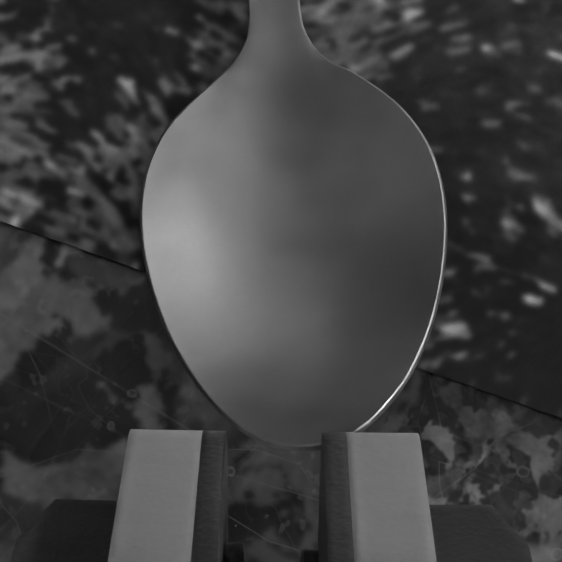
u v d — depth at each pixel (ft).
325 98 0.762
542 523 0.756
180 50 0.772
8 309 0.770
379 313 0.726
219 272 0.743
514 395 0.754
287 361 0.719
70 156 0.768
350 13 0.772
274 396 0.701
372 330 0.722
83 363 0.767
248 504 0.760
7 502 0.762
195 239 0.746
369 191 0.754
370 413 0.682
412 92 0.768
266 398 0.699
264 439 0.675
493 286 0.759
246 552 0.757
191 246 0.744
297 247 0.755
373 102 0.757
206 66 0.771
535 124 0.765
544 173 0.763
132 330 0.768
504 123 0.766
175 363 0.766
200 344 0.717
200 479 0.343
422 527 0.327
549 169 0.763
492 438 0.760
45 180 0.767
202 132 0.759
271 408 0.694
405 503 0.335
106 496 0.761
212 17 0.773
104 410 0.765
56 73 0.772
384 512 0.332
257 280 0.746
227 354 0.717
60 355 0.768
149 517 0.329
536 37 0.769
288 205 0.761
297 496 0.759
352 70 0.769
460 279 0.759
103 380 0.766
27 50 0.774
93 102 0.770
